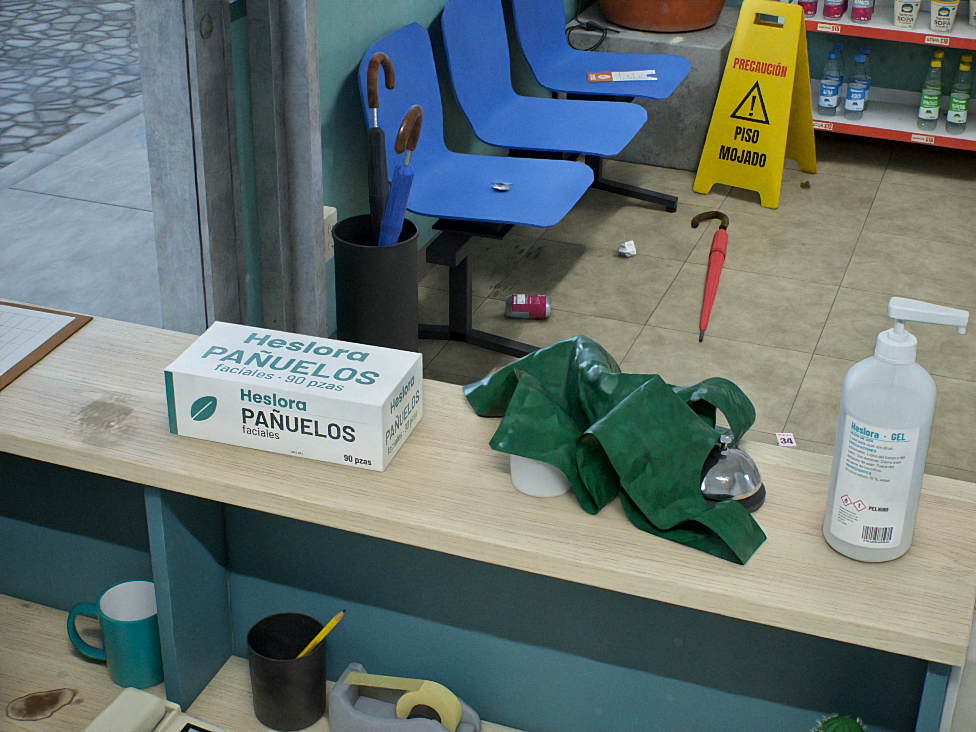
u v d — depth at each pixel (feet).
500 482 4.720
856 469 4.236
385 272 11.354
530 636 5.107
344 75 12.084
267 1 10.313
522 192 12.638
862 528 4.299
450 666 5.289
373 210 11.673
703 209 16.234
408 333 11.712
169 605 5.112
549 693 5.186
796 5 15.907
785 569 4.333
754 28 16.121
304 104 10.560
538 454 4.561
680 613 4.853
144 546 5.553
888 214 16.208
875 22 16.847
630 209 16.197
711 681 4.927
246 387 4.770
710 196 16.574
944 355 13.311
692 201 16.434
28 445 4.925
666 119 17.062
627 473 4.461
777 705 4.878
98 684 5.470
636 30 17.078
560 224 15.796
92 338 5.540
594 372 4.750
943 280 14.723
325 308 11.229
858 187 16.902
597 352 4.920
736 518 4.421
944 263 15.086
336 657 5.459
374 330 11.561
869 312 14.058
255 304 11.321
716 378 4.947
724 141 16.426
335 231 11.590
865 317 13.962
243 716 5.334
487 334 13.047
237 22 10.317
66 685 5.461
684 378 12.854
